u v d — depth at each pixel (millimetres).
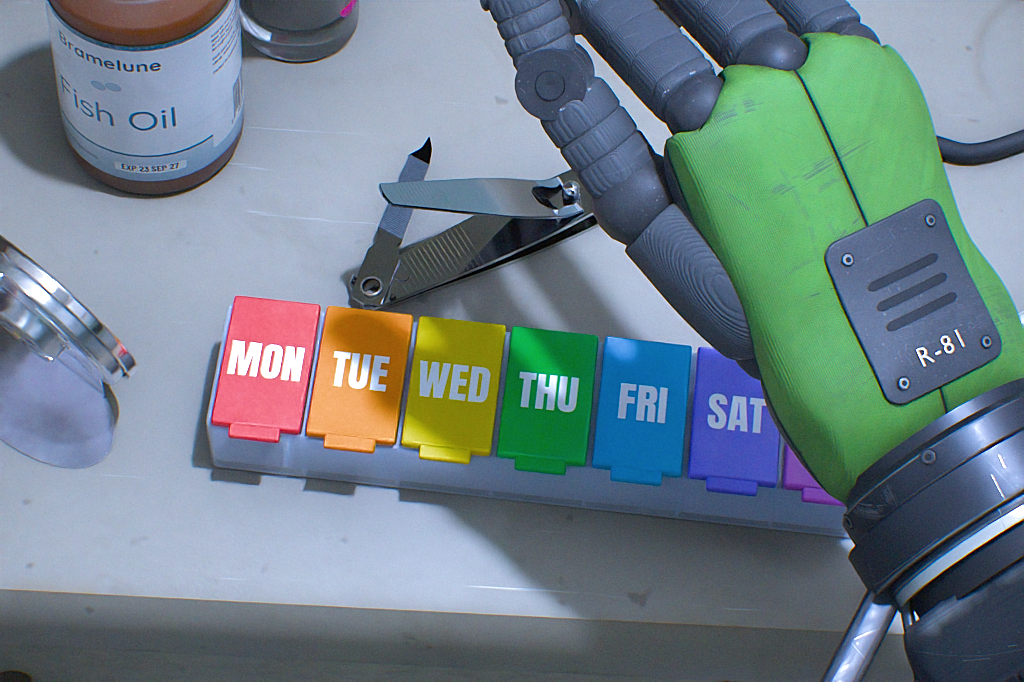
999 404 653
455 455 778
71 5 789
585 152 668
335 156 863
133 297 832
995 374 666
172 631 792
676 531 796
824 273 654
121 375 782
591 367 795
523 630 786
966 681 654
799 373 658
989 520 644
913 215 662
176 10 788
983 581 647
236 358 792
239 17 824
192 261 840
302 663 849
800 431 667
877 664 794
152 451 804
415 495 799
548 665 801
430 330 799
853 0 906
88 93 815
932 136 673
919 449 652
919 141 667
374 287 836
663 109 661
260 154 863
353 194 856
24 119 866
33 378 814
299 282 837
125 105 813
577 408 787
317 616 784
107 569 783
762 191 651
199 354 822
